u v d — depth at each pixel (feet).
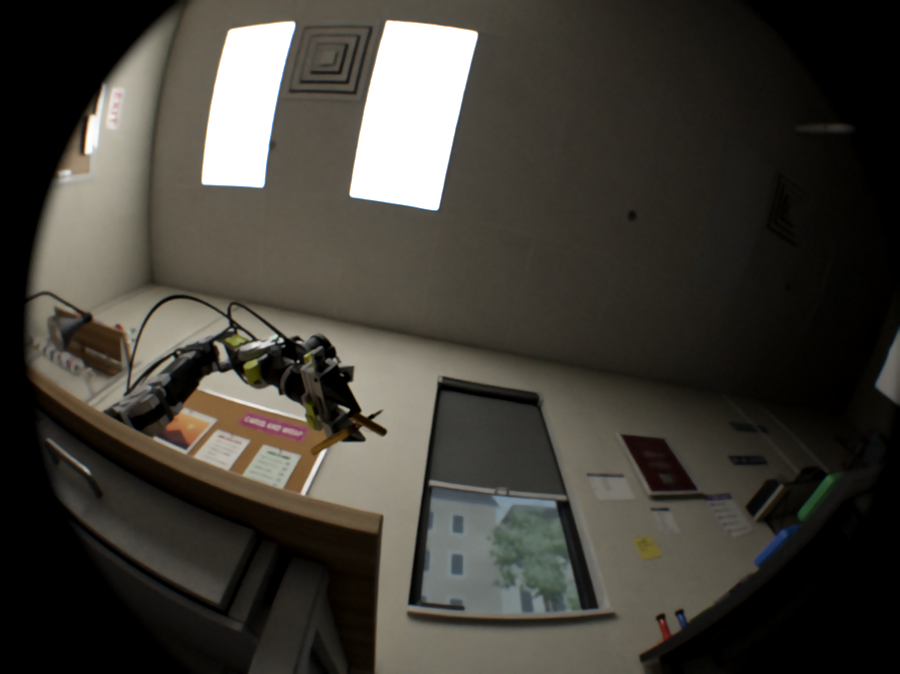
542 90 5.460
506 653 2.043
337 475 3.541
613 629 2.282
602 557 3.121
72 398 0.736
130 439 0.750
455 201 6.403
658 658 1.884
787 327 7.493
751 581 1.331
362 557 0.854
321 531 0.804
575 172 6.133
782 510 3.682
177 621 0.689
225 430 3.533
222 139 5.568
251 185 6.063
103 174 4.140
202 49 4.539
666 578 2.839
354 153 5.954
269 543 0.830
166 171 5.725
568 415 5.805
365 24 4.786
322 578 0.827
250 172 5.946
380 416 4.729
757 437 6.194
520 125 5.773
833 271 6.652
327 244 6.709
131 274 5.961
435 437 4.810
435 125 5.751
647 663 1.893
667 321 7.438
